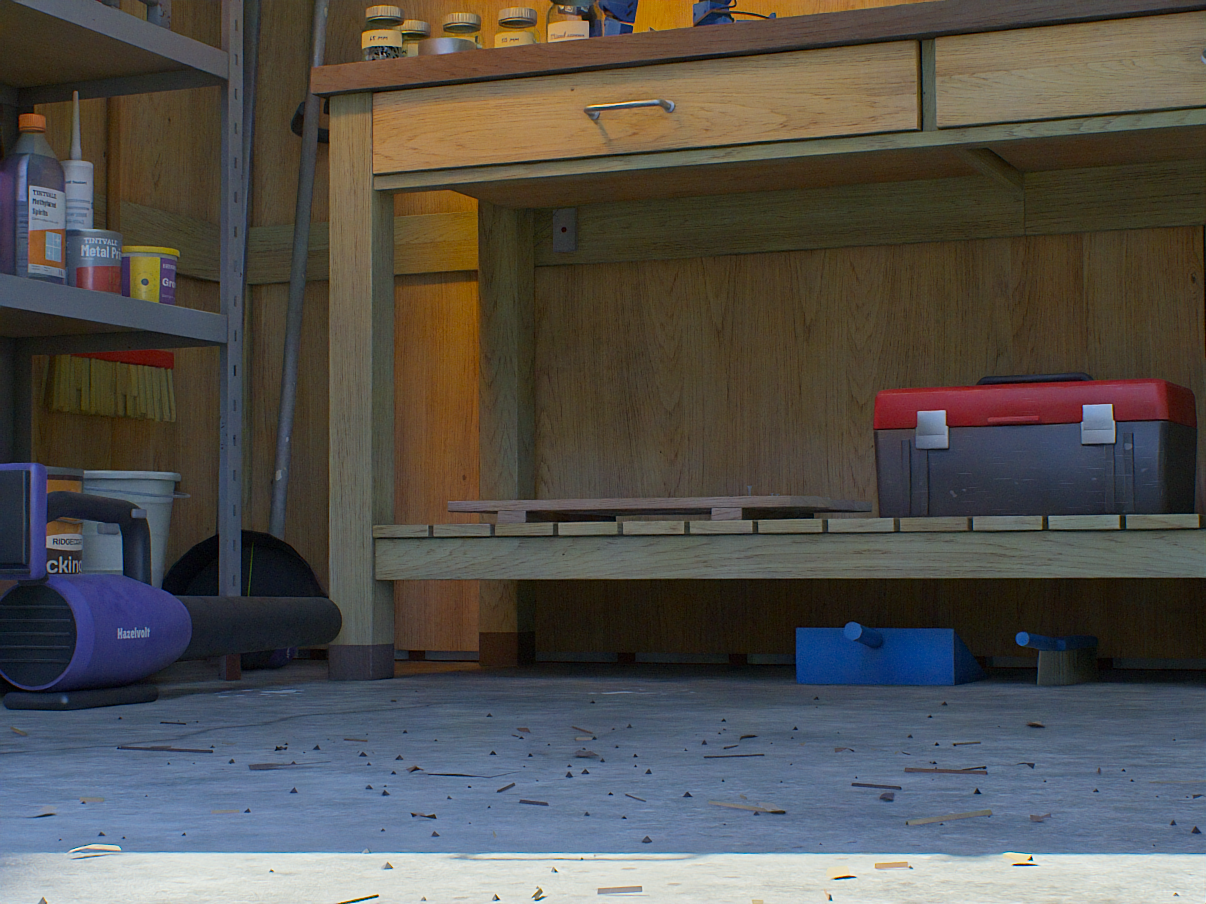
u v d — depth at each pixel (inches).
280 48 157.35
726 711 97.21
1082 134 111.69
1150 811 56.81
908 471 120.03
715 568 118.13
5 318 123.68
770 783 64.68
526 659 144.25
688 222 143.82
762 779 65.91
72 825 54.88
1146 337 132.86
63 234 117.64
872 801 59.57
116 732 86.39
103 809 58.52
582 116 121.90
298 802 60.04
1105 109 110.79
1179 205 131.73
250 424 156.51
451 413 150.65
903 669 118.37
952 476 119.16
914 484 120.08
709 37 118.51
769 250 141.59
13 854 49.31
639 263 145.84
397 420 152.23
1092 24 111.26
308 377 155.12
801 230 140.80
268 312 156.65
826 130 116.41
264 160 157.40
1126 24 110.60
